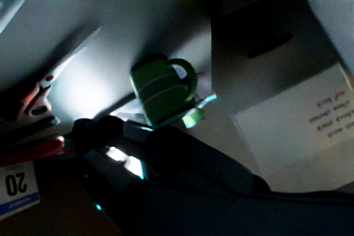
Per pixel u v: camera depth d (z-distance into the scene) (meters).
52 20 0.156
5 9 0.116
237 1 0.725
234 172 0.083
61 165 0.775
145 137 0.099
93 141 0.106
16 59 0.175
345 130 1.401
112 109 0.459
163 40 0.282
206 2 0.235
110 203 0.114
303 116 1.454
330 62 1.402
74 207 0.738
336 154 1.433
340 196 0.072
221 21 1.239
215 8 0.744
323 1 0.712
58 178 0.729
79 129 0.107
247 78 1.525
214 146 1.603
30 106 0.251
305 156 1.468
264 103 1.503
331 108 1.411
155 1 0.194
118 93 0.401
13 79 0.198
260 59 1.498
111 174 0.101
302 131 1.462
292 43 1.444
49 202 0.640
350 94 1.380
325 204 0.069
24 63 0.185
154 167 0.092
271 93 1.499
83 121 0.109
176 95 0.304
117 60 0.276
